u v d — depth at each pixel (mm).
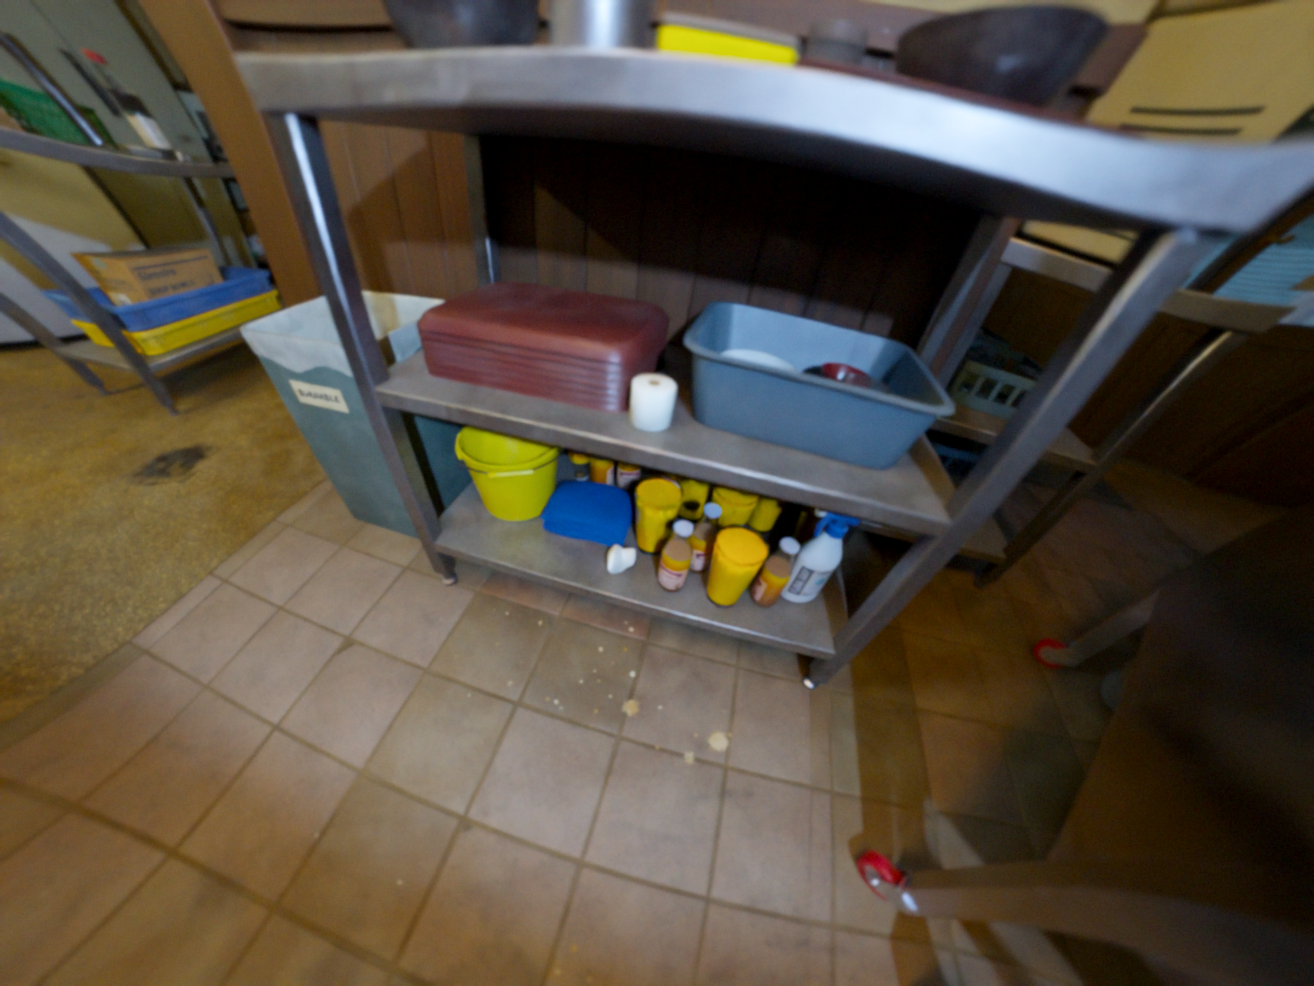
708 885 523
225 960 389
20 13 1442
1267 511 1656
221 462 1066
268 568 825
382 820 527
